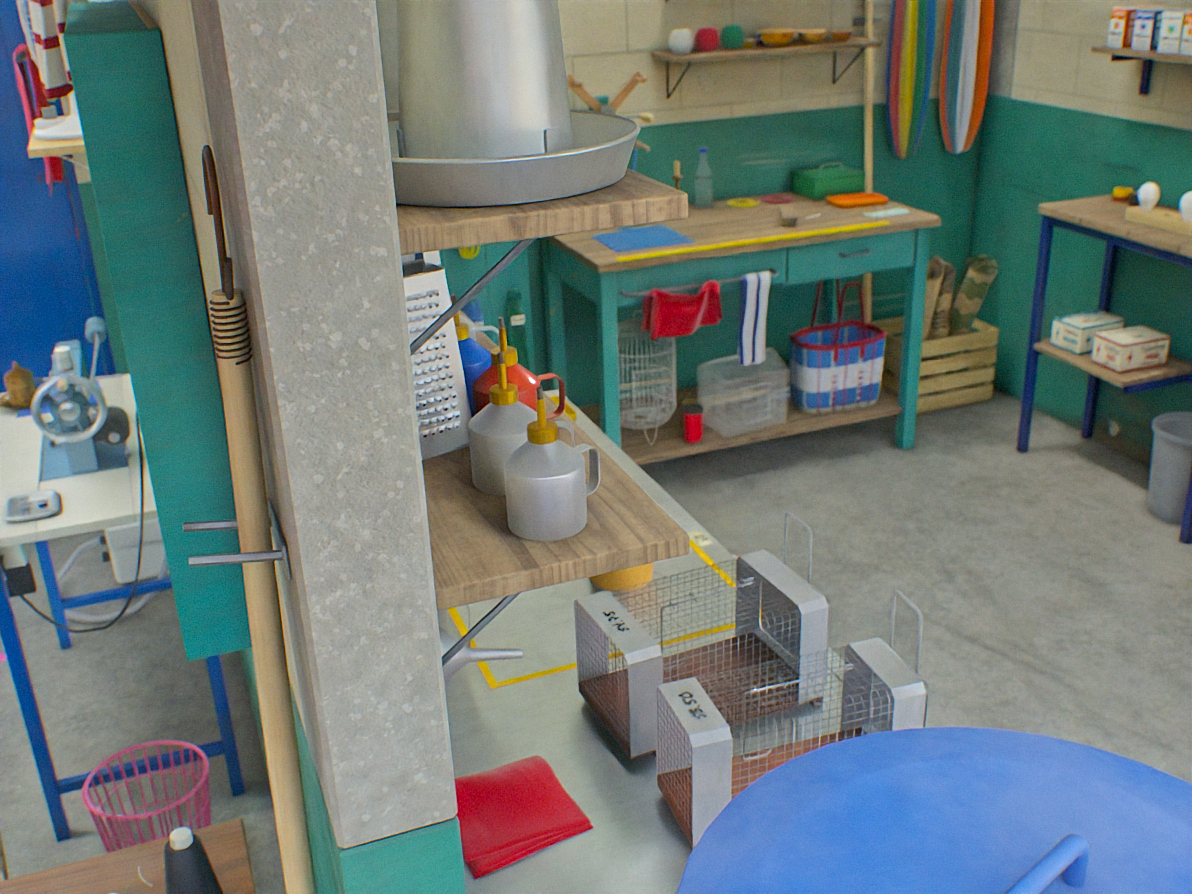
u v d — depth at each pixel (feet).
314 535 2.849
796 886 2.288
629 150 3.455
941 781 2.547
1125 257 13.755
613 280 12.390
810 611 4.990
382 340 2.738
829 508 13.277
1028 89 14.729
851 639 10.892
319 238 2.603
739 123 14.399
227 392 2.890
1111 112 13.563
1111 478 13.719
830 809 2.481
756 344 13.056
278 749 3.278
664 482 14.025
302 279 2.622
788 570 5.247
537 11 3.284
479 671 5.532
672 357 13.831
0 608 8.019
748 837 2.430
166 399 4.768
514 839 4.479
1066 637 10.798
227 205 2.845
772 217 13.740
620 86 13.693
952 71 14.905
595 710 5.143
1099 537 12.464
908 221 13.357
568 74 13.422
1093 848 2.345
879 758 2.638
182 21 3.200
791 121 14.643
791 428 14.012
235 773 9.129
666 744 4.658
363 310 2.697
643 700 4.779
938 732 2.734
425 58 3.285
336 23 2.459
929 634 10.922
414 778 3.207
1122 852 2.333
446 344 4.268
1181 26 11.880
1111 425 14.432
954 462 14.255
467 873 4.360
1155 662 10.395
